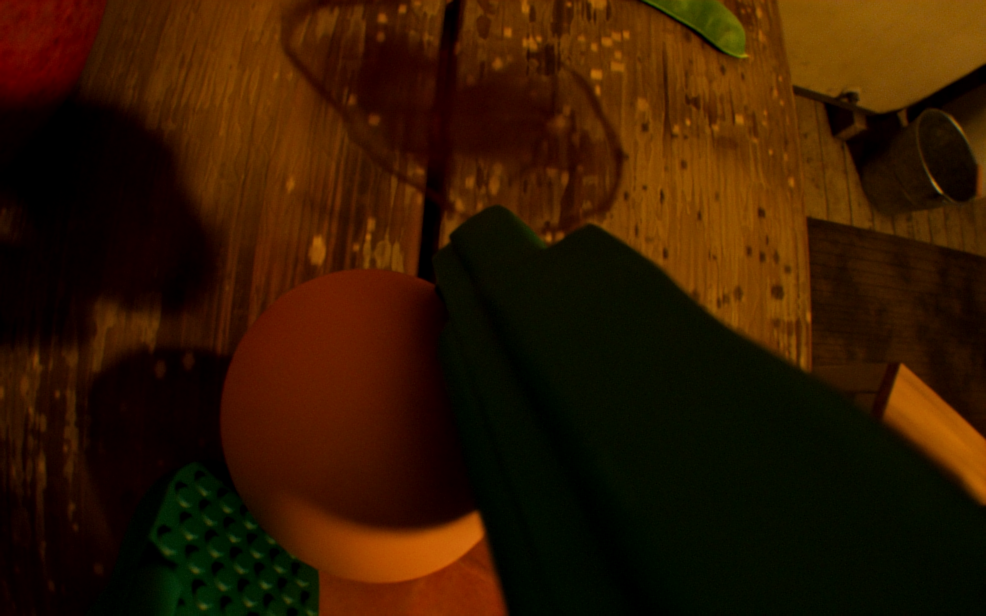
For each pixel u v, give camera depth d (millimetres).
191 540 58
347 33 158
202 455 136
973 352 1257
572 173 163
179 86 147
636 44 174
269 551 70
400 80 158
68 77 104
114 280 137
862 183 1244
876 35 858
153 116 145
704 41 179
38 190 136
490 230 53
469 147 158
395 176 154
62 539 125
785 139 179
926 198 1070
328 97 154
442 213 156
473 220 58
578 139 164
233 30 152
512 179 160
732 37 175
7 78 80
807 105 1251
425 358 54
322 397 50
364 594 87
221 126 148
